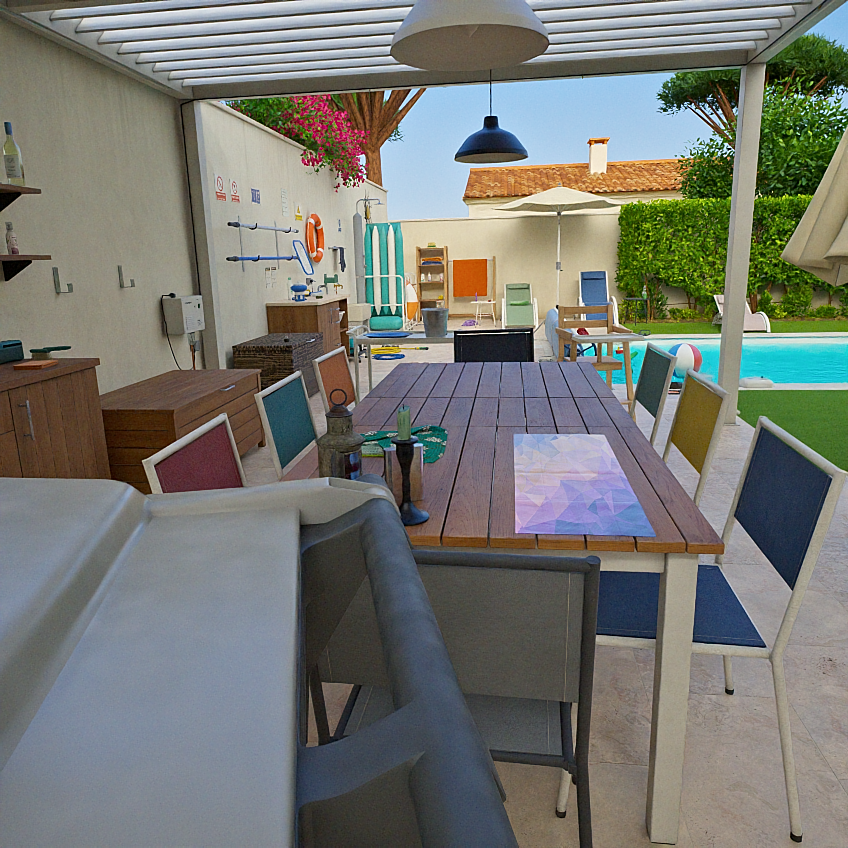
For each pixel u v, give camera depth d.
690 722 1.895
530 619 1.049
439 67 1.594
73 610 0.440
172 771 0.314
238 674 0.386
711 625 1.571
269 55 4.385
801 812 1.584
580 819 1.165
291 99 7.316
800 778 1.685
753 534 1.699
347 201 10.414
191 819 0.286
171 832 0.280
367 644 1.125
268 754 0.323
